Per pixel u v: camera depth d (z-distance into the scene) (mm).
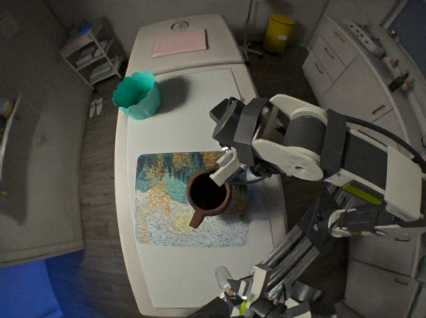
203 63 663
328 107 1189
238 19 1226
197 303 487
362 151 121
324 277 1122
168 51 663
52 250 765
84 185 1300
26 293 596
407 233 108
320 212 483
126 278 1157
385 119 588
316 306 148
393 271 502
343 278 1102
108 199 1275
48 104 810
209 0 942
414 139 419
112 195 1280
